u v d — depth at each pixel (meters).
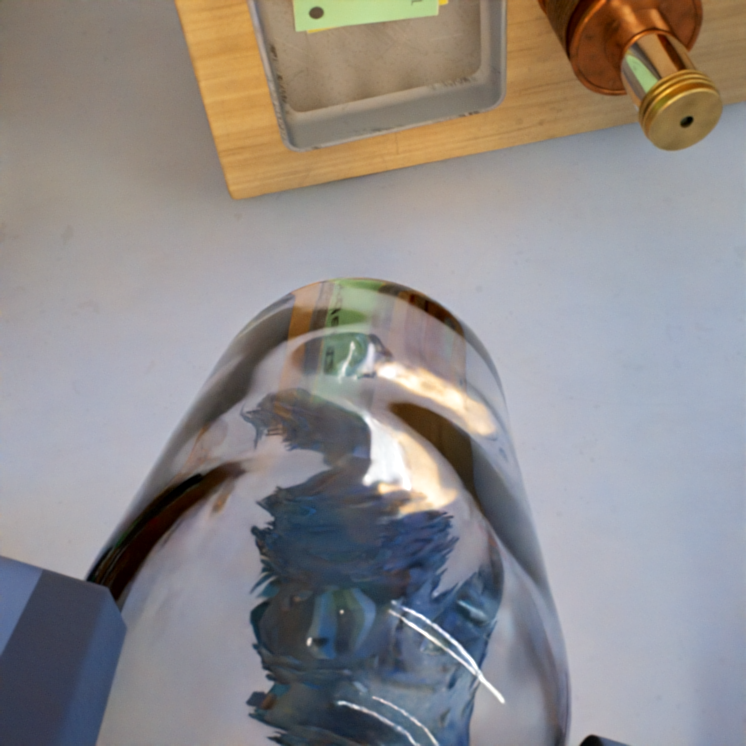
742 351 0.432
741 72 0.491
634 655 0.355
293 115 0.446
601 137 0.520
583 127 0.499
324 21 0.405
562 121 0.492
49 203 0.516
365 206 0.500
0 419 0.435
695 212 0.483
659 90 0.353
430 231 0.487
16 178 0.529
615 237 0.477
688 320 0.444
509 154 0.516
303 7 0.397
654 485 0.396
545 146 0.518
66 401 0.439
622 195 0.493
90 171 0.529
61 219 0.508
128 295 0.474
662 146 0.367
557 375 0.430
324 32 0.414
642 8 0.378
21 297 0.477
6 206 0.516
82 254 0.492
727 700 0.344
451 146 0.490
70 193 0.519
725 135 0.515
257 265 0.480
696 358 0.431
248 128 0.453
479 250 0.477
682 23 0.389
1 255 0.495
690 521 0.385
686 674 0.350
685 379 0.425
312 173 0.485
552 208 0.491
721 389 0.421
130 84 0.571
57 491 0.411
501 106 0.475
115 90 0.569
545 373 0.431
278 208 0.503
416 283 0.467
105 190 0.519
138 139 0.542
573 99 0.481
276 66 0.422
